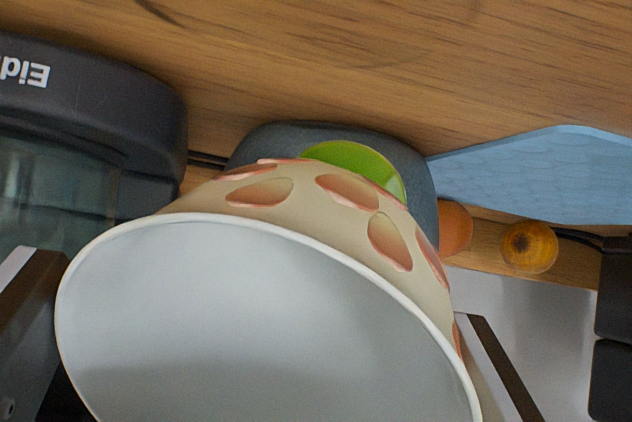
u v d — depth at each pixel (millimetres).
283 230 63
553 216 461
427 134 270
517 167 295
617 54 148
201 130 360
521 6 132
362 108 243
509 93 193
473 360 89
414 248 81
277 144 268
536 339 640
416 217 267
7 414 68
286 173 84
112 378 97
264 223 63
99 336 93
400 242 78
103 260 80
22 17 200
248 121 309
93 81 207
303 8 153
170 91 238
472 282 625
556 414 640
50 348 86
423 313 64
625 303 480
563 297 653
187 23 178
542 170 292
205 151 450
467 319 99
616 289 493
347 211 77
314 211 73
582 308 659
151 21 182
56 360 91
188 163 510
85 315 88
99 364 95
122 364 99
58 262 87
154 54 217
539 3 129
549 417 637
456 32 151
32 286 80
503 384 84
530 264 510
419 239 84
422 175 281
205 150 444
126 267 92
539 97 192
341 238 68
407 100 221
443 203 447
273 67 208
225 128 340
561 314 651
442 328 70
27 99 197
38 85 198
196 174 522
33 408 83
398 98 220
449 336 73
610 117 200
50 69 200
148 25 186
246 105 273
